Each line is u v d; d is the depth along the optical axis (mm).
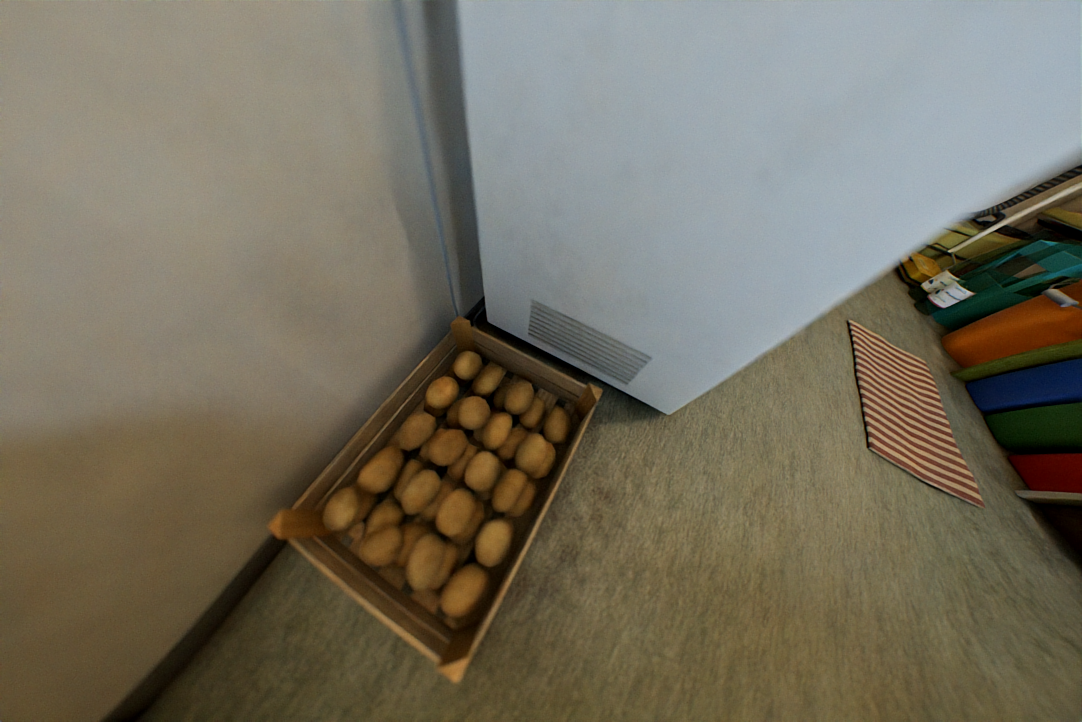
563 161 271
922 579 448
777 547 464
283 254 228
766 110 168
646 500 491
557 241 355
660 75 182
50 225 120
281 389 289
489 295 529
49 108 110
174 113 134
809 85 148
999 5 113
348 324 334
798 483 531
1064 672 402
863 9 122
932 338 861
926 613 419
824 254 214
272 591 365
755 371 673
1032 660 404
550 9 179
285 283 242
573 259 365
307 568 387
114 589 209
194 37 128
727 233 246
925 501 532
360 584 328
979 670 387
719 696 350
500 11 192
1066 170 931
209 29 131
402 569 396
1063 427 577
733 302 296
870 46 128
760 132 178
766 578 437
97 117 118
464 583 331
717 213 237
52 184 116
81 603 195
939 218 159
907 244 177
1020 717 368
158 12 119
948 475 562
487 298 541
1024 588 458
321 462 402
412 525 398
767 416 608
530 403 485
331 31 173
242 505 301
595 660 367
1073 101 121
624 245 312
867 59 131
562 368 618
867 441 600
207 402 222
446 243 428
